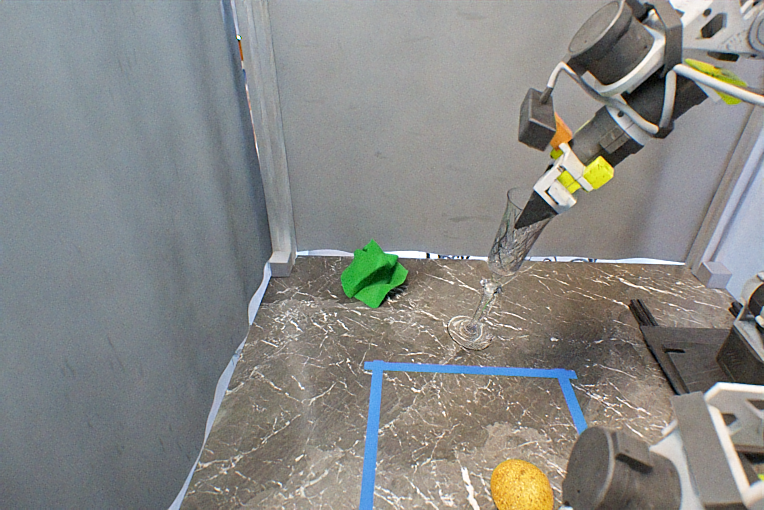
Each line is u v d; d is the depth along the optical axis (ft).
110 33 1.490
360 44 2.644
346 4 2.536
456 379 2.461
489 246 3.325
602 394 2.392
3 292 1.138
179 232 1.974
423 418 2.267
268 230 3.260
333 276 3.182
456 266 3.280
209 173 2.168
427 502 1.942
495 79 2.722
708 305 2.957
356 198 3.158
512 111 2.815
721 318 2.861
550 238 3.294
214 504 1.937
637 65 1.525
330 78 2.766
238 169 2.628
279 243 3.197
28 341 1.219
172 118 1.895
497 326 2.789
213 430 2.214
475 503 1.941
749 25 1.421
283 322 2.811
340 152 3.004
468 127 2.876
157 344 1.737
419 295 3.020
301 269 3.246
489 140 2.916
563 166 1.712
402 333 2.737
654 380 2.470
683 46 1.459
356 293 3.007
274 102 2.685
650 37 1.522
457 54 2.656
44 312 1.271
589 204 3.147
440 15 2.569
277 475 2.034
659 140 2.886
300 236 3.356
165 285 1.812
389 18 2.595
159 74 1.797
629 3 1.491
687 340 2.585
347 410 2.302
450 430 2.214
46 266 1.259
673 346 2.501
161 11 1.774
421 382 2.444
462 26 2.578
